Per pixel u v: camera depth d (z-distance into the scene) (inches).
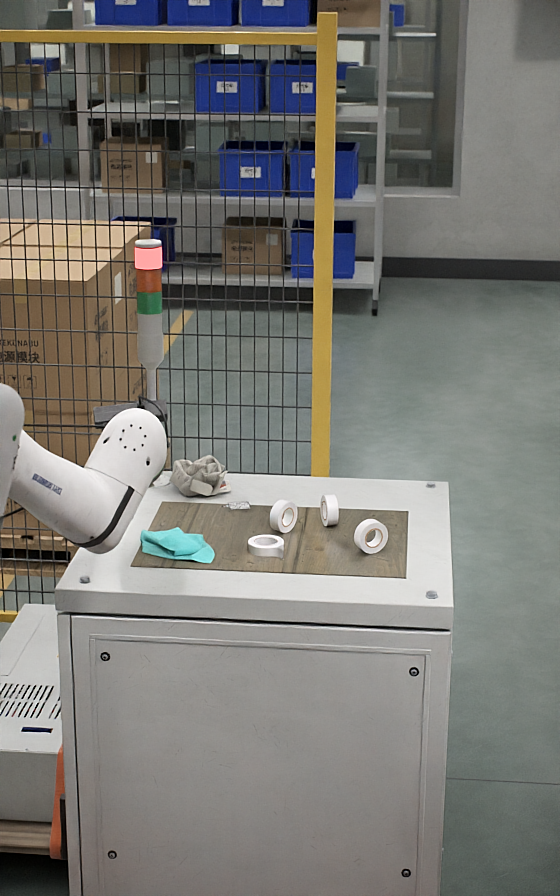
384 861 97.98
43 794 132.12
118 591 93.64
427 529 104.13
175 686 95.35
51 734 133.79
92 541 88.27
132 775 97.80
